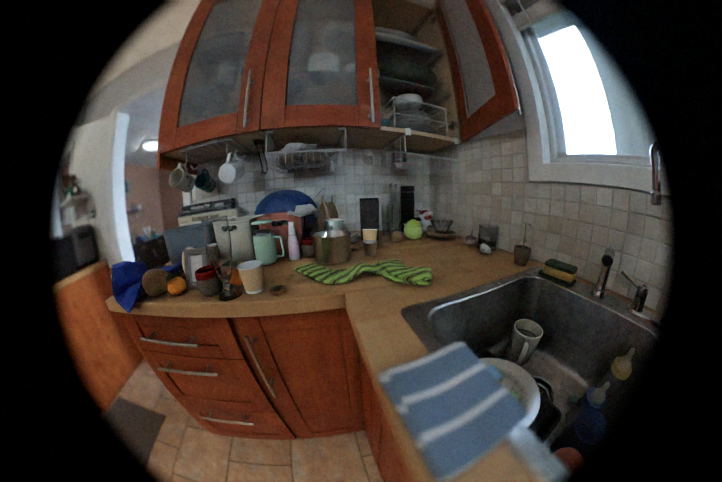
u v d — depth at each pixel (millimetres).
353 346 469
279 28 416
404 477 168
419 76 671
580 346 213
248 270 358
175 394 358
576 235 329
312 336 439
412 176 1058
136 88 391
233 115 494
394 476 241
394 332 263
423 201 1113
